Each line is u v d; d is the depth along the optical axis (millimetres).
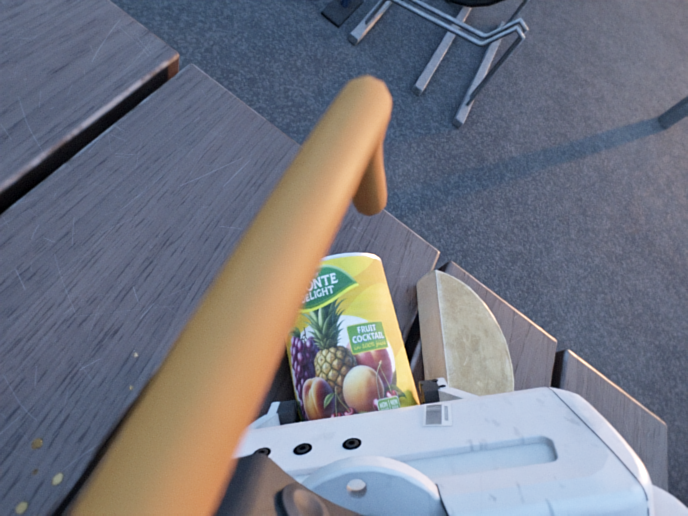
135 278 269
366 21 1647
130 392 243
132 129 310
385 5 1762
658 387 1526
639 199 2010
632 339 1576
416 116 1599
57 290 249
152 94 330
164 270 279
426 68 1697
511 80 1983
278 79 1393
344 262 246
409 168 1470
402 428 171
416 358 328
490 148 1703
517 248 1525
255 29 1444
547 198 1720
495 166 1668
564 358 393
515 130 1827
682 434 1477
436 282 327
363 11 1735
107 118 316
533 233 1595
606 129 2162
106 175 289
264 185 336
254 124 357
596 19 2708
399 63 1690
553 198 1737
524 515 119
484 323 331
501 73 1972
